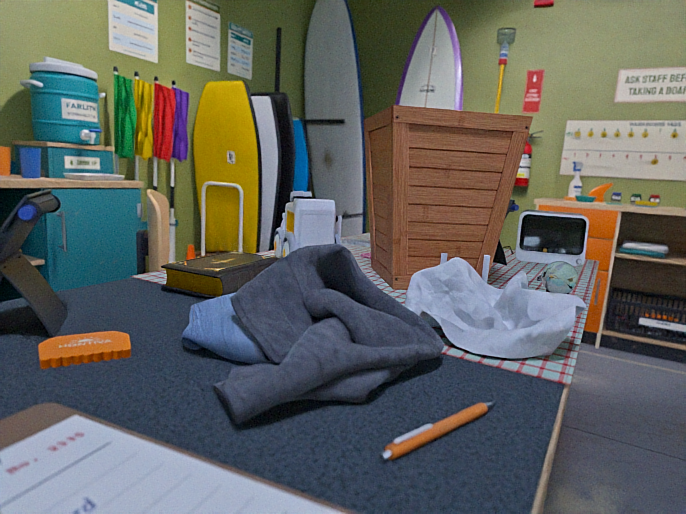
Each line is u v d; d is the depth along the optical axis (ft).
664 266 10.297
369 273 3.178
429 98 11.288
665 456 5.958
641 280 10.546
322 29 12.228
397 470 1.088
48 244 6.139
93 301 2.211
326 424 1.266
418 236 2.710
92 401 1.311
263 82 11.509
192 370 1.544
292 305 1.681
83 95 6.734
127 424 1.208
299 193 3.060
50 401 1.298
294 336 1.590
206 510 0.908
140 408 1.290
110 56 8.081
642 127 10.207
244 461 1.086
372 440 1.203
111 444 1.099
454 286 2.127
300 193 3.061
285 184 9.928
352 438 1.207
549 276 2.694
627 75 10.235
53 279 6.260
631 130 10.313
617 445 6.145
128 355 1.612
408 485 1.037
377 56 13.050
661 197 10.242
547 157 11.257
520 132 2.600
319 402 1.383
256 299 1.643
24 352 1.604
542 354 1.821
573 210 9.605
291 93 12.516
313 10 12.413
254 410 1.203
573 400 7.352
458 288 2.117
